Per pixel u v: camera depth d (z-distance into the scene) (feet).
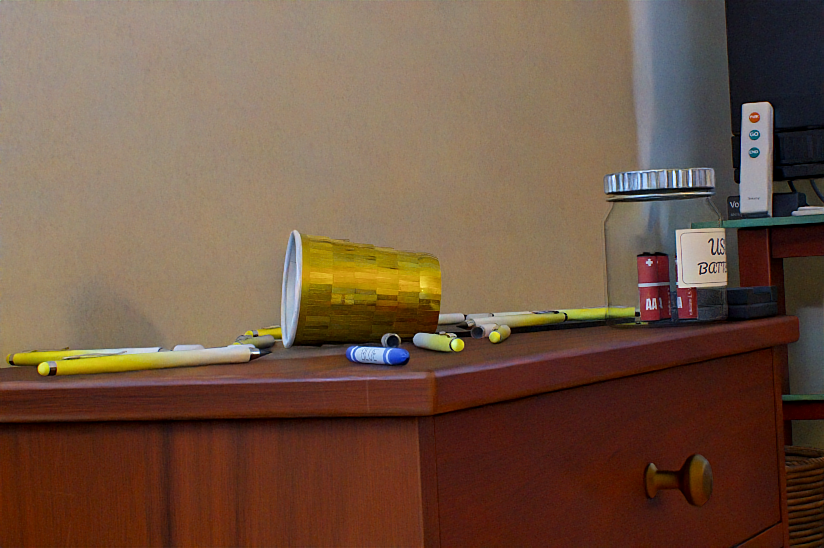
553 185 7.076
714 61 9.158
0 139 4.052
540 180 6.956
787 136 7.805
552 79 7.122
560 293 7.086
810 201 9.295
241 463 2.983
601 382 3.617
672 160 8.455
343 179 5.510
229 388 2.945
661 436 3.934
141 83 4.563
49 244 4.193
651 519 3.847
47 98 4.213
